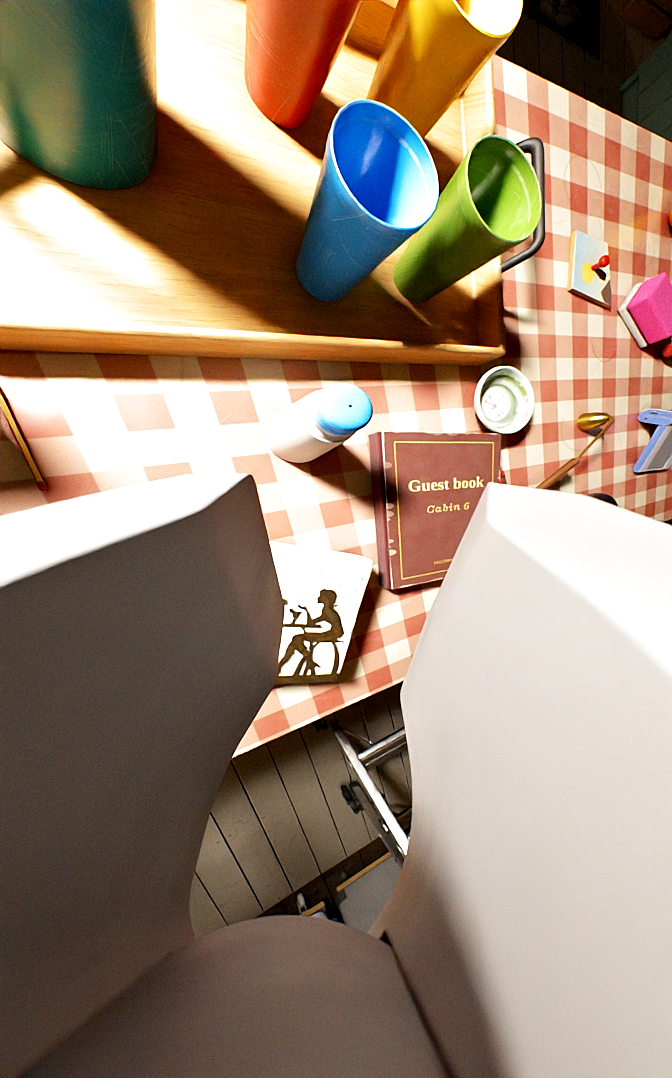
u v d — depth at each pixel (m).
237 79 0.230
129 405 0.244
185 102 0.220
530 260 0.374
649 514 0.597
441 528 0.366
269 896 1.363
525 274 0.375
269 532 0.307
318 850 1.430
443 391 0.358
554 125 0.353
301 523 0.318
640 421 0.528
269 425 0.272
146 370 0.244
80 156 0.188
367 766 1.055
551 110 0.348
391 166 0.208
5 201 0.195
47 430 0.227
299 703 0.357
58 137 0.177
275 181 0.251
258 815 1.263
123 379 0.239
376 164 0.208
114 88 0.162
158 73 0.212
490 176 0.237
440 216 0.235
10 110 0.167
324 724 1.182
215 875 1.232
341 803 1.434
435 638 0.051
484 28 0.219
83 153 0.186
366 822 1.524
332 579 0.295
